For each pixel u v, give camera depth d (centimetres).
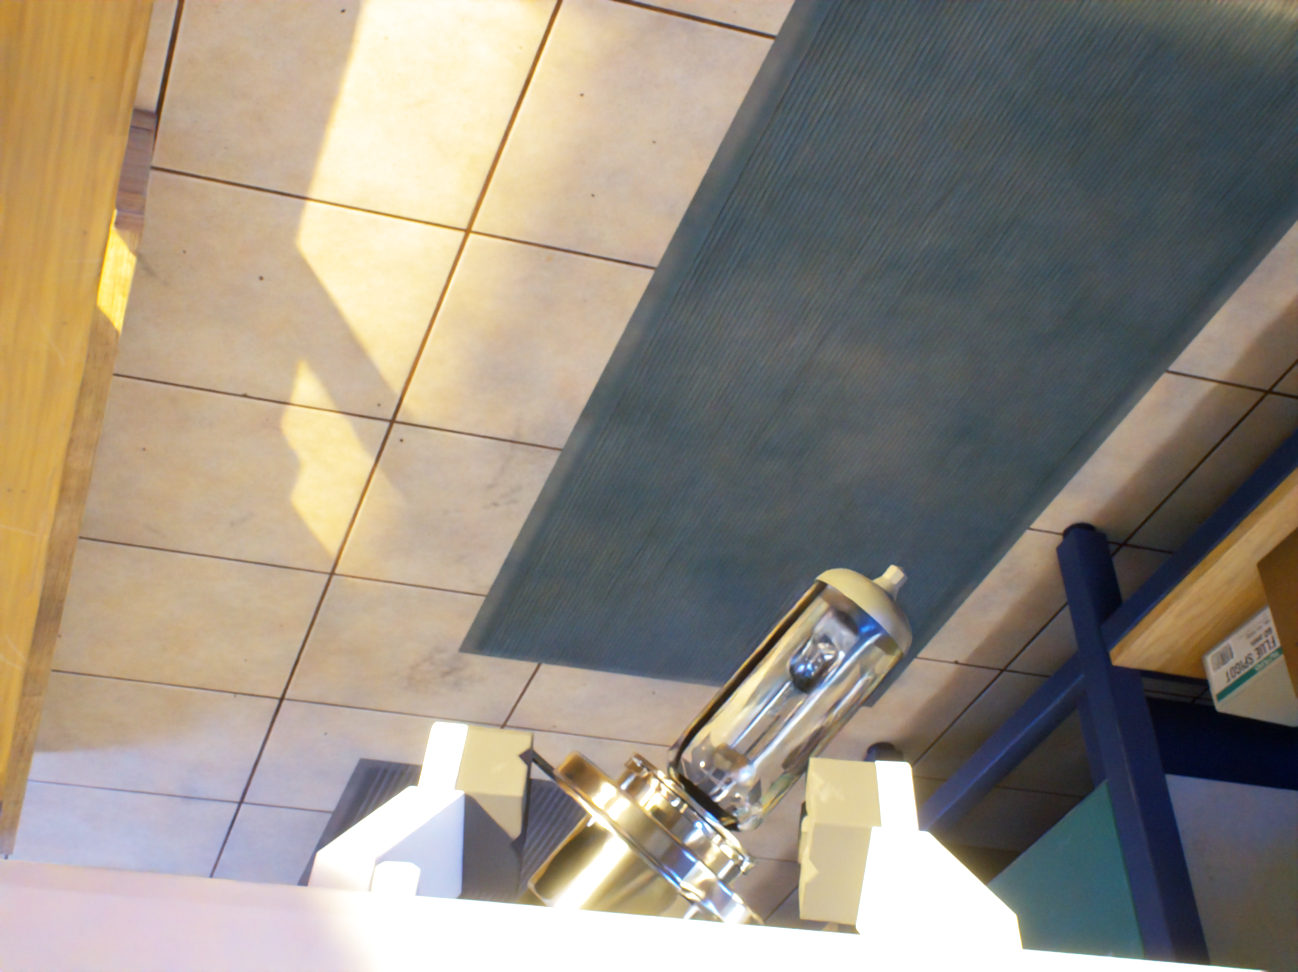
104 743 257.1
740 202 180.4
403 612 235.0
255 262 184.1
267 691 248.4
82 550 220.9
